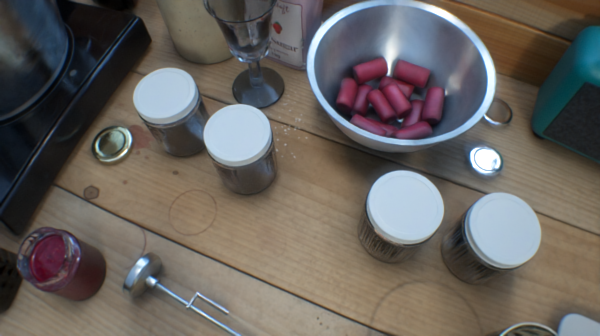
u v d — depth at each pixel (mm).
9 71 415
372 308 422
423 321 414
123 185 497
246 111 431
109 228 471
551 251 443
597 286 421
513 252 352
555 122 455
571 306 412
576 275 428
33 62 440
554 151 504
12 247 460
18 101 457
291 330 414
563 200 471
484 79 444
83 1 666
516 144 510
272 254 452
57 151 481
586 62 383
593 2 420
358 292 430
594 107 405
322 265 445
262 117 427
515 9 473
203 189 492
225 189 491
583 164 493
